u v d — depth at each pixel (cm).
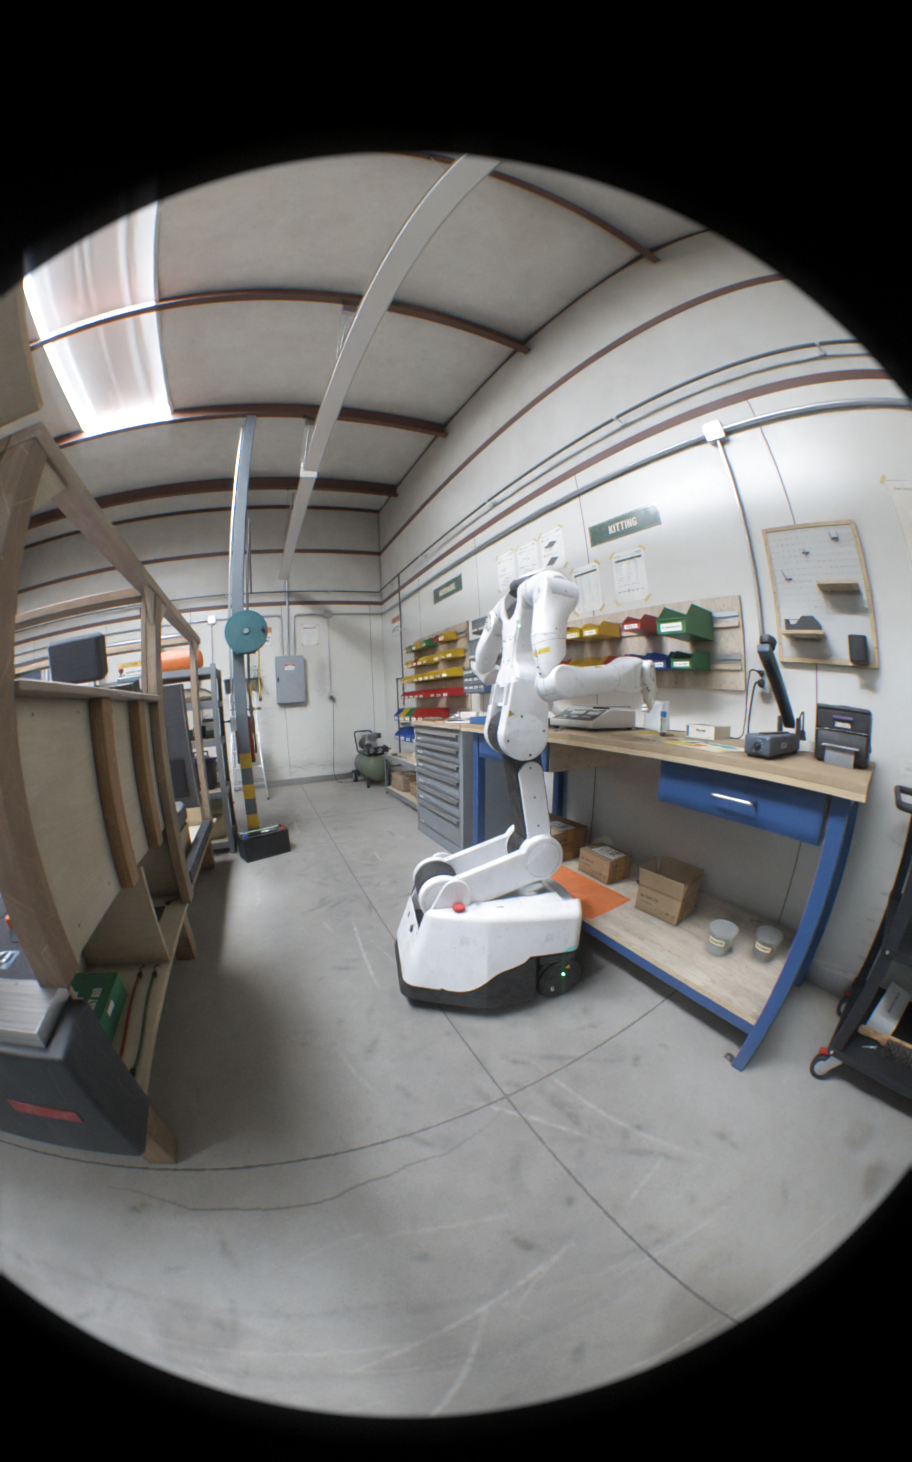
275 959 150.8
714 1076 67.4
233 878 230.7
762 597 96.9
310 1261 34.4
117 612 388.0
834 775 49.9
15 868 33.9
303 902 201.9
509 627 116.9
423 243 32.2
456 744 240.7
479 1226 44.1
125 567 81.8
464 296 106.8
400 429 286.9
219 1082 84.8
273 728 496.2
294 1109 79.3
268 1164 60.2
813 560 68.3
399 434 295.5
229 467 312.9
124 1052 59.8
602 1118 68.0
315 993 130.6
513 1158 62.0
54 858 48.8
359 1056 100.8
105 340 76.1
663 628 122.6
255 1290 23.3
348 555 484.6
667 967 98.9
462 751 234.2
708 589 120.1
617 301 69.1
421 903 123.0
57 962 37.8
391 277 51.1
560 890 137.1
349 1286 28.7
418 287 100.3
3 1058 23.9
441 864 134.4
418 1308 23.1
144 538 377.5
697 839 145.8
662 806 164.6
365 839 299.2
